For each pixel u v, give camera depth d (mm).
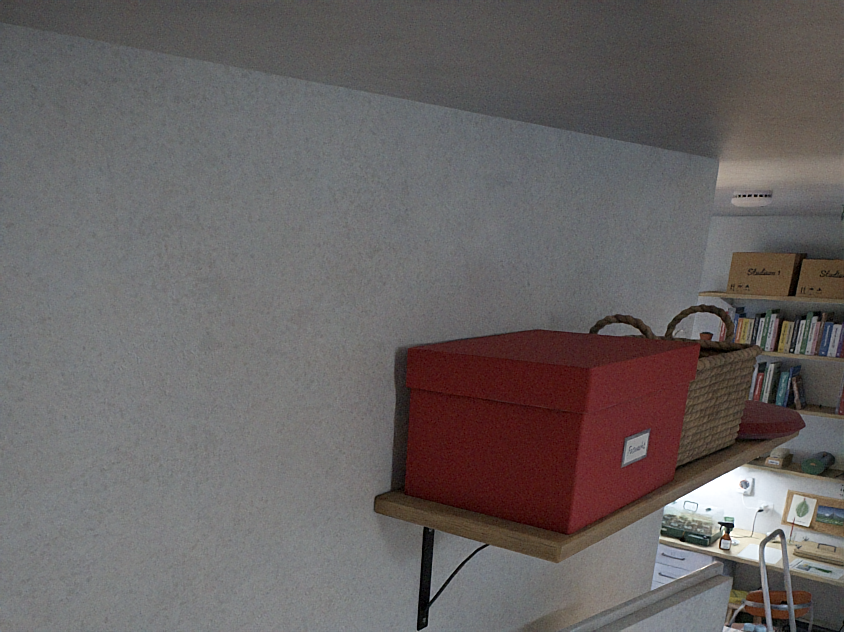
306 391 900
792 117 1010
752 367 1234
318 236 859
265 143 783
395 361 998
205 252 762
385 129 894
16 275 640
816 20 563
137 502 772
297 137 809
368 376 968
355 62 715
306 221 843
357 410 968
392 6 539
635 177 1329
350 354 937
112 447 738
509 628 1376
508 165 1072
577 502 893
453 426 963
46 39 615
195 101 718
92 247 680
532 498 915
